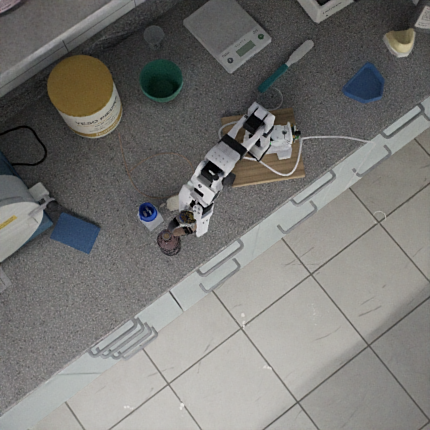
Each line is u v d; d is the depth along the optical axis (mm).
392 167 2471
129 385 2302
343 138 1552
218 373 2305
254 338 2331
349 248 2401
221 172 1266
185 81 1594
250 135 1396
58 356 1445
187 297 1996
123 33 1592
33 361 1444
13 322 1465
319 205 2242
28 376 1436
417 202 2437
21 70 1485
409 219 2423
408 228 2415
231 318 2349
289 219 2020
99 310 1467
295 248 2405
